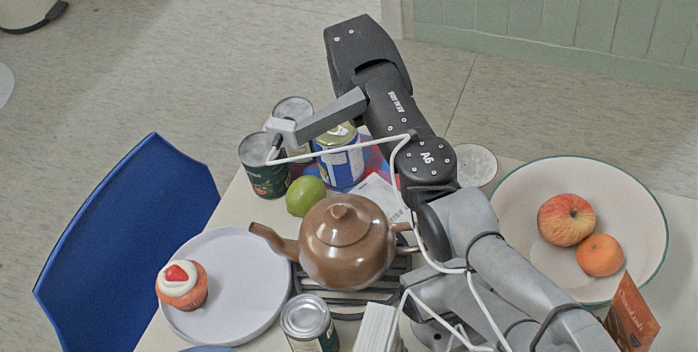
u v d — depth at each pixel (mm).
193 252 1152
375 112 870
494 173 1140
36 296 1083
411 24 2384
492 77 2296
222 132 2300
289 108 1185
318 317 963
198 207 1398
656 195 1122
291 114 1178
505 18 2213
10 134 2409
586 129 2133
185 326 1079
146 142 1232
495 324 702
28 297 2031
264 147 1145
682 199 1112
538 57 2284
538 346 654
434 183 794
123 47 2592
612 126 2128
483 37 2303
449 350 990
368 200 1035
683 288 1029
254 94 2379
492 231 721
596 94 2205
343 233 980
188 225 1392
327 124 870
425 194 800
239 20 2601
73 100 2466
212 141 2283
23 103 2488
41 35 2687
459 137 2173
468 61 2349
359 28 921
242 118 2324
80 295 1181
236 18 2609
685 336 989
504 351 722
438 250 767
